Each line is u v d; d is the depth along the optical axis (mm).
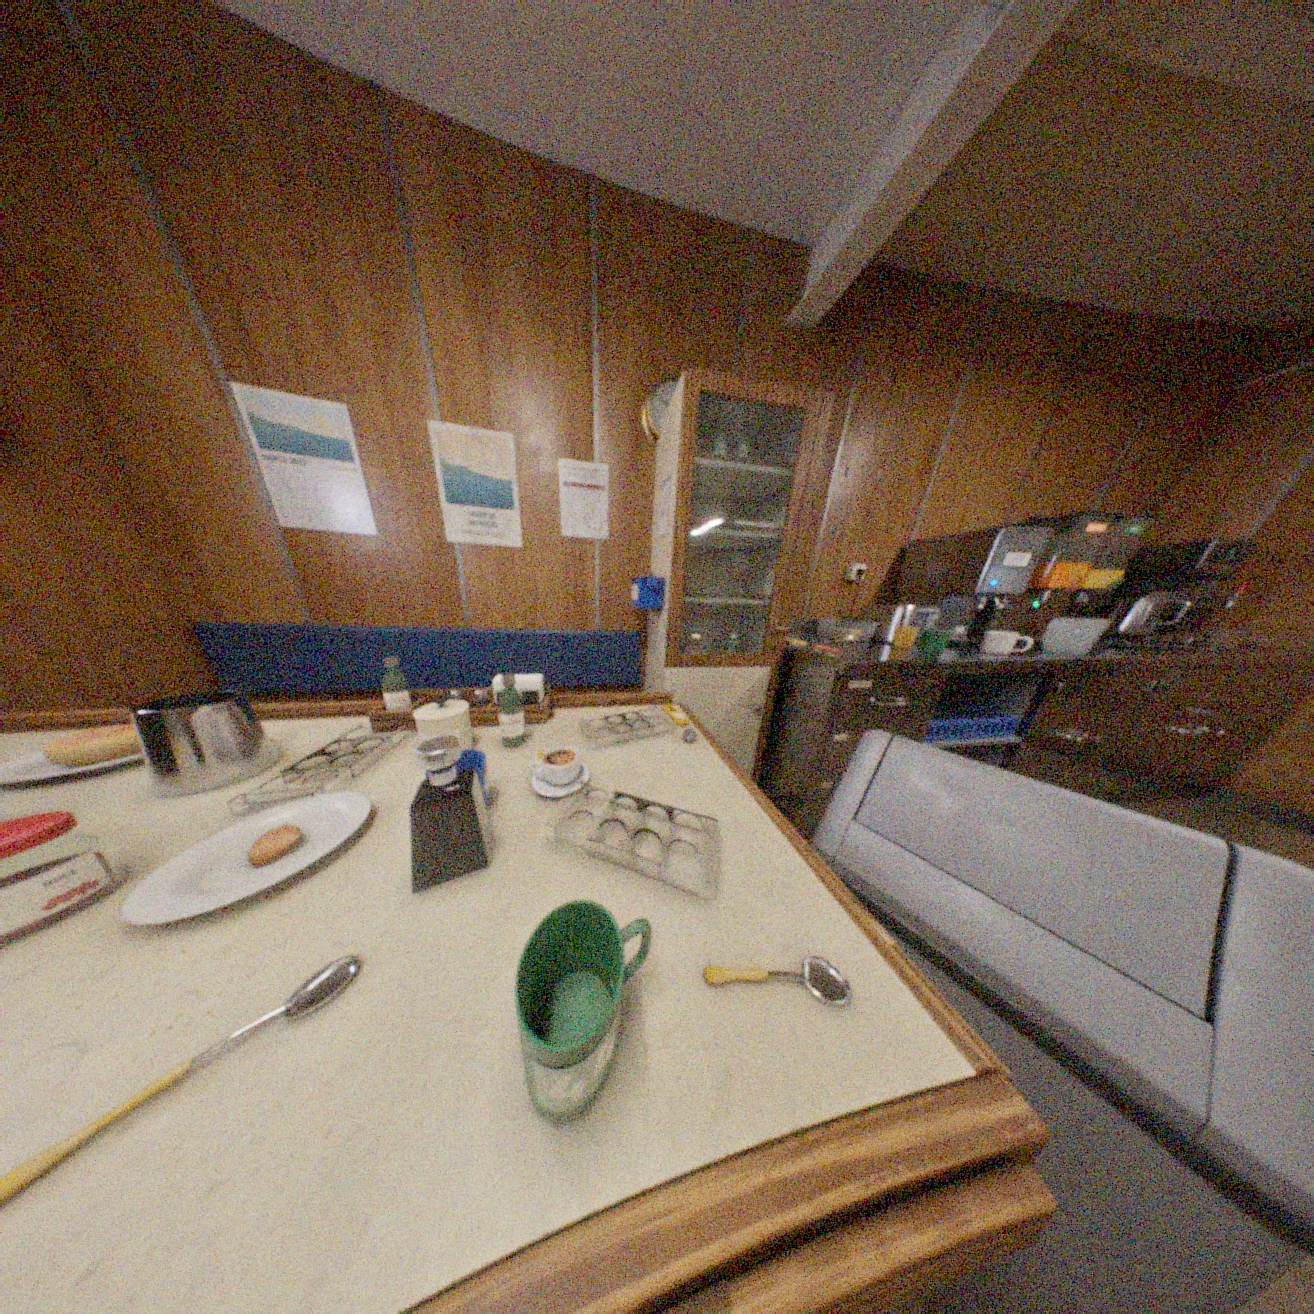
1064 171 995
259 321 930
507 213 958
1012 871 388
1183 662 1245
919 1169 190
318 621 1159
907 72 817
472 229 953
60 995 260
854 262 978
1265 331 1586
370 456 1050
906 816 468
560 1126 194
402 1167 183
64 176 833
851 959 282
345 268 930
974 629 1503
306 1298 159
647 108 857
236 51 825
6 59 793
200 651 1105
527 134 911
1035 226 1111
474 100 868
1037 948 353
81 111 816
